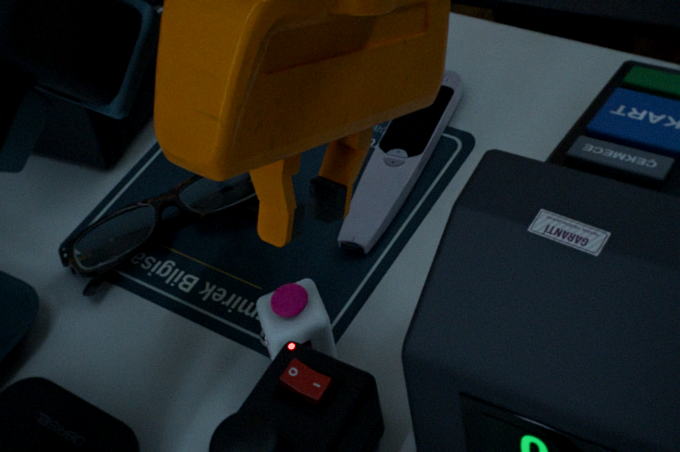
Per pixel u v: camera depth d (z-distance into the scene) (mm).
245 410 503
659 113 609
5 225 719
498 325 465
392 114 584
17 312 649
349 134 555
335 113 535
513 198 489
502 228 480
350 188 586
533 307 463
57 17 463
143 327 638
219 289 647
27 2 448
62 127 725
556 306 459
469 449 491
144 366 618
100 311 652
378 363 592
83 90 489
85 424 576
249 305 635
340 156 587
